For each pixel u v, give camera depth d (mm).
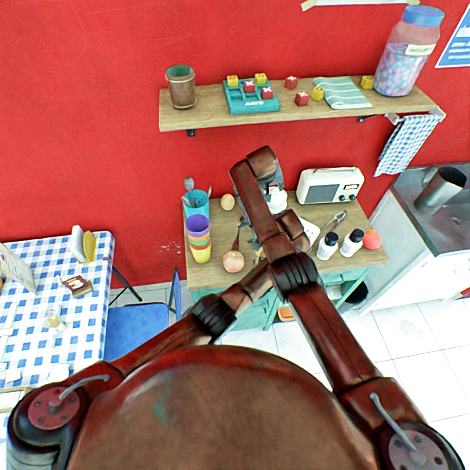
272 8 698
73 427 337
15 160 945
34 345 998
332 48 799
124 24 680
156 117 899
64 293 1119
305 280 591
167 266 1695
